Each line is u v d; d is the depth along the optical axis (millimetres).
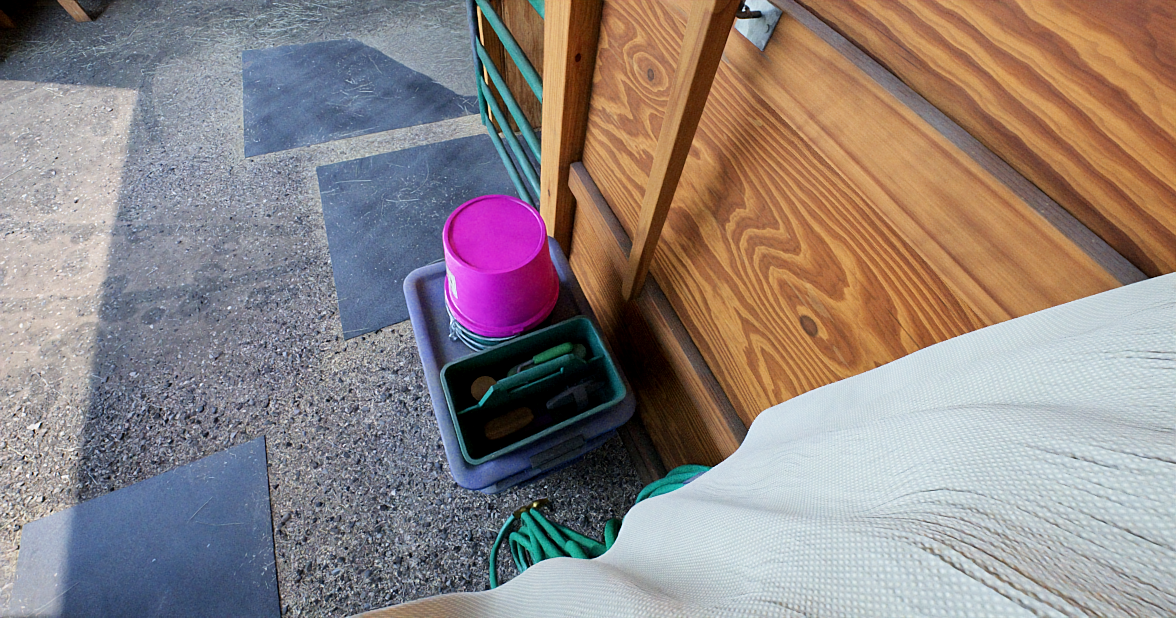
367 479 1393
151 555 1188
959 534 96
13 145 1910
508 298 756
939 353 262
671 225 818
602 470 1527
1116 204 263
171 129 2111
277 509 1306
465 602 218
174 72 2357
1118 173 258
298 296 1713
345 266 1820
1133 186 254
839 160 405
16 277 1570
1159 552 80
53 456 1280
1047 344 163
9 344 1436
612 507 1464
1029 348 168
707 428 961
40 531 1173
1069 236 268
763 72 453
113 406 1385
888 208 375
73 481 1254
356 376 1574
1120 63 242
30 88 2125
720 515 188
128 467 1297
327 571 1240
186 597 1150
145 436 1353
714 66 444
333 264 1817
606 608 123
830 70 382
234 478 1329
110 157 1956
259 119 2239
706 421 873
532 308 830
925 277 398
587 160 1102
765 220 577
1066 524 92
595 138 1009
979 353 234
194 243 1771
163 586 1155
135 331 1531
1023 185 294
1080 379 142
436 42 2899
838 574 101
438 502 1383
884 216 381
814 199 490
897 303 434
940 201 333
